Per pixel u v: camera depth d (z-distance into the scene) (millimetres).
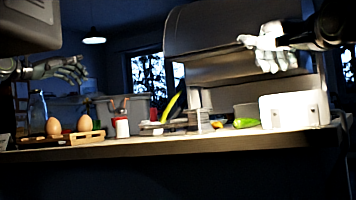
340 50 5574
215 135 676
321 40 549
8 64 1079
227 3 1062
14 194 978
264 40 666
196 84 1152
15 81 5445
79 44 6819
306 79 1168
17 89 5457
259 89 1238
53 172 913
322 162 638
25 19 504
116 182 823
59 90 6227
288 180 637
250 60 1047
